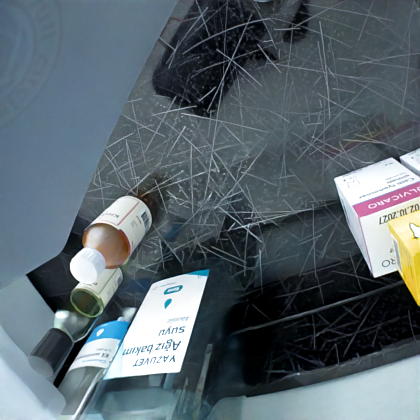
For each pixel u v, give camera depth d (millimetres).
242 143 293
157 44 269
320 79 260
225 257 342
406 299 297
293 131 281
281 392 299
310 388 288
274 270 339
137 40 77
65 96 69
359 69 250
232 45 260
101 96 81
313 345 307
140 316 283
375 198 223
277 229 320
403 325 272
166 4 76
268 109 277
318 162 288
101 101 82
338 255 321
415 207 200
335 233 312
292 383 288
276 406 287
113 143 312
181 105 288
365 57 245
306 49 252
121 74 82
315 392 281
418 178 218
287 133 283
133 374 213
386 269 221
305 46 251
